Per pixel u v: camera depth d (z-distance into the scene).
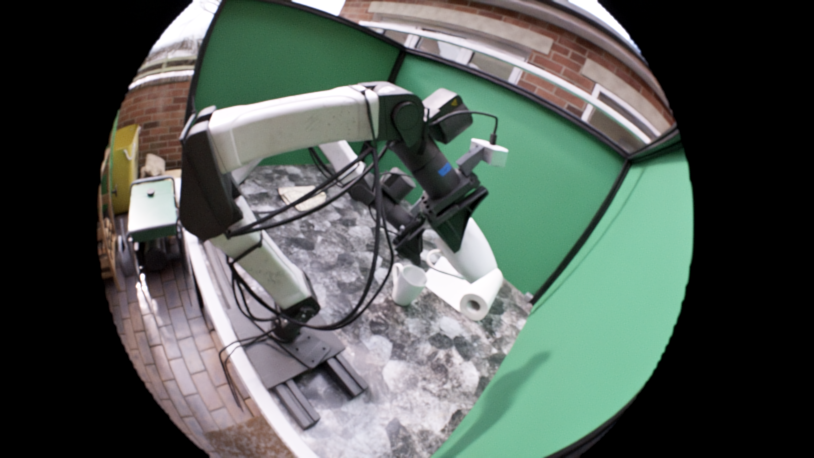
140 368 0.629
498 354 0.720
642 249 0.276
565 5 0.901
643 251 0.268
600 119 2.811
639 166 0.540
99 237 0.628
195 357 0.983
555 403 0.223
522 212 1.026
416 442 0.423
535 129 0.930
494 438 0.275
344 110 0.265
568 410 0.181
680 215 0.164
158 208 1.147
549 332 0.502
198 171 0.203
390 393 0.513
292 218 0.318
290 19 0.771
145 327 0.891
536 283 1.021
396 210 0.666
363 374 0.532
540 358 0.420
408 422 0.462
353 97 0.261
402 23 2.104
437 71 1.160
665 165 0.284
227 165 0.227
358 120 0.277
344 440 0.384
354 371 0.491
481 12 1.513
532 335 0.631
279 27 0.766
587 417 0.136
